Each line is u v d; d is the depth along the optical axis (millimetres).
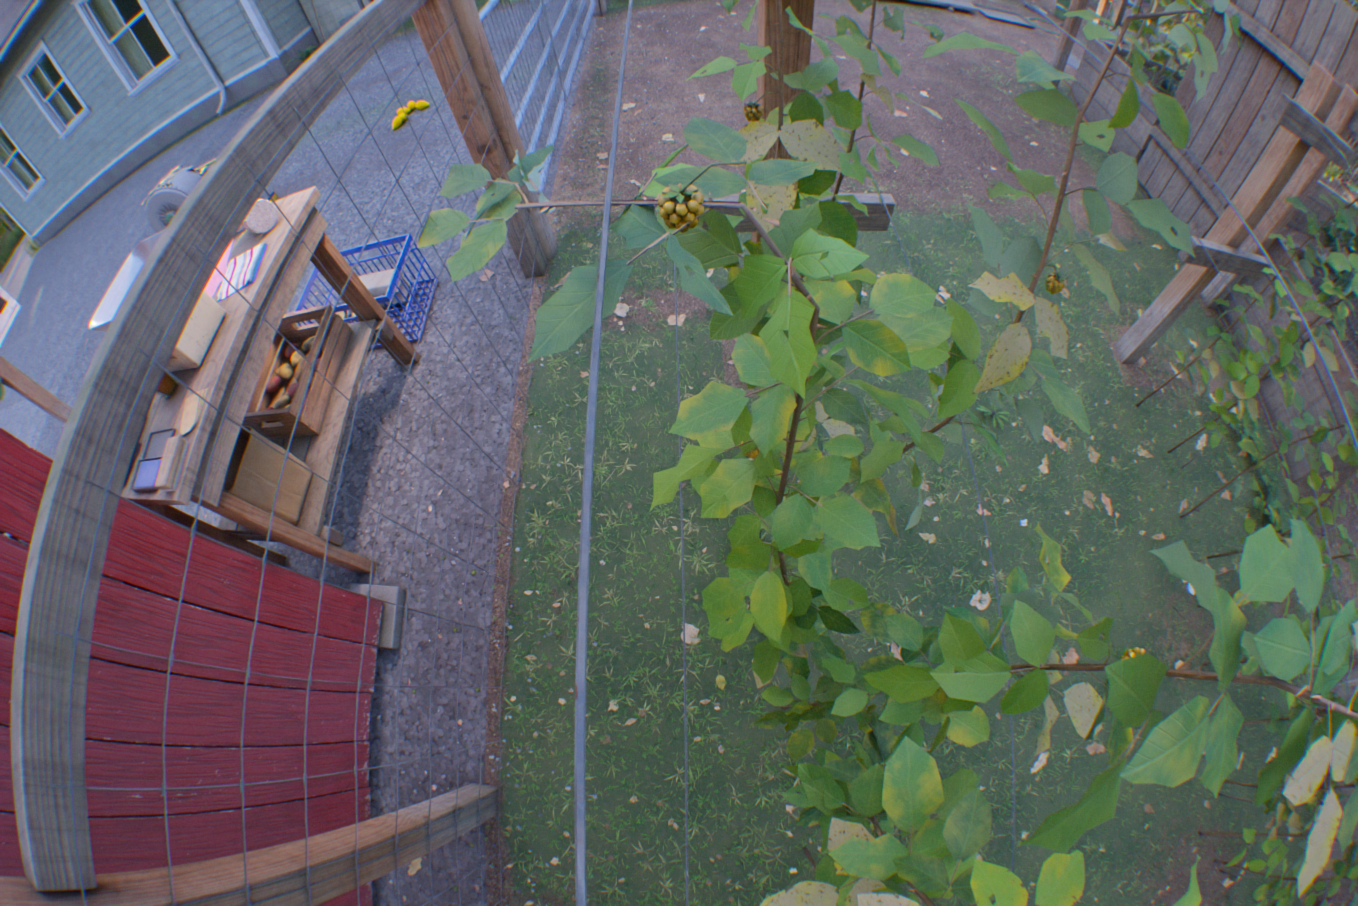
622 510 1483
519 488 1551
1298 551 129
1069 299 1668
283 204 1119
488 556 1465
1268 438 1275
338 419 1389
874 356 284
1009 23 3093
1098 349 1557
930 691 435
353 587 1403
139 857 380
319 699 1007
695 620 1331
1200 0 1146
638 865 1053
